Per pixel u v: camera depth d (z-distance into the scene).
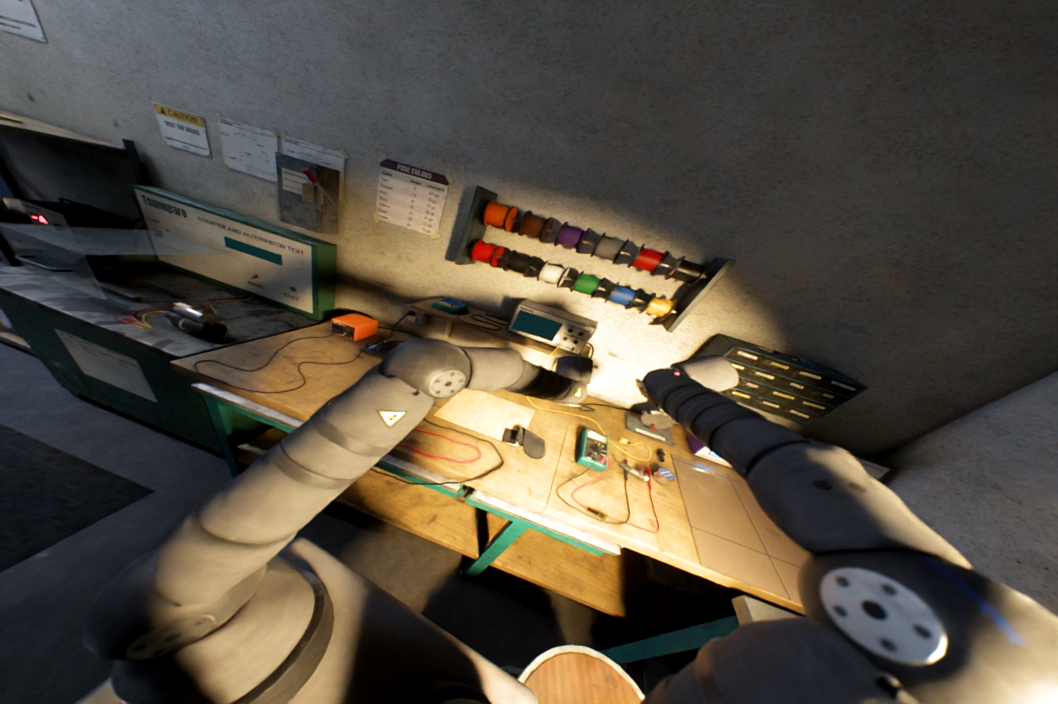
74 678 0.773
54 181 1.555
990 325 0.876
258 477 0.270
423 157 1.035
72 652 0.807
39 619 0.842
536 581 1.080
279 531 0.273
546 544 1.212
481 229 1.069
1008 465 0.876
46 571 0.928
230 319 1.225
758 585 0.709
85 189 1.528
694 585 1.175
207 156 1.247
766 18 0.691
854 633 0.147
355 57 0.935
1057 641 0.123
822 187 0.815
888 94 0.702
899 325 0.934
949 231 0.796
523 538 1.208
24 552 0.948
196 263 1.423
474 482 0.773
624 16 0.745
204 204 1.294
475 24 0.824
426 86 0.927
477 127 0.948
